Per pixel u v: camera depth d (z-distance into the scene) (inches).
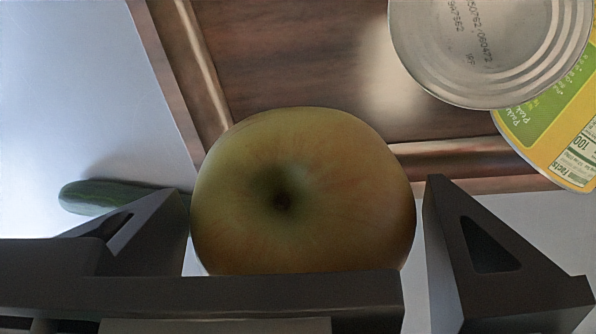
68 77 14.11
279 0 10.44
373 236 4.34
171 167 15.43
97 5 12.28
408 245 4.73
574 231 13.17
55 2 12.49
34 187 18.13
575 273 14.16
